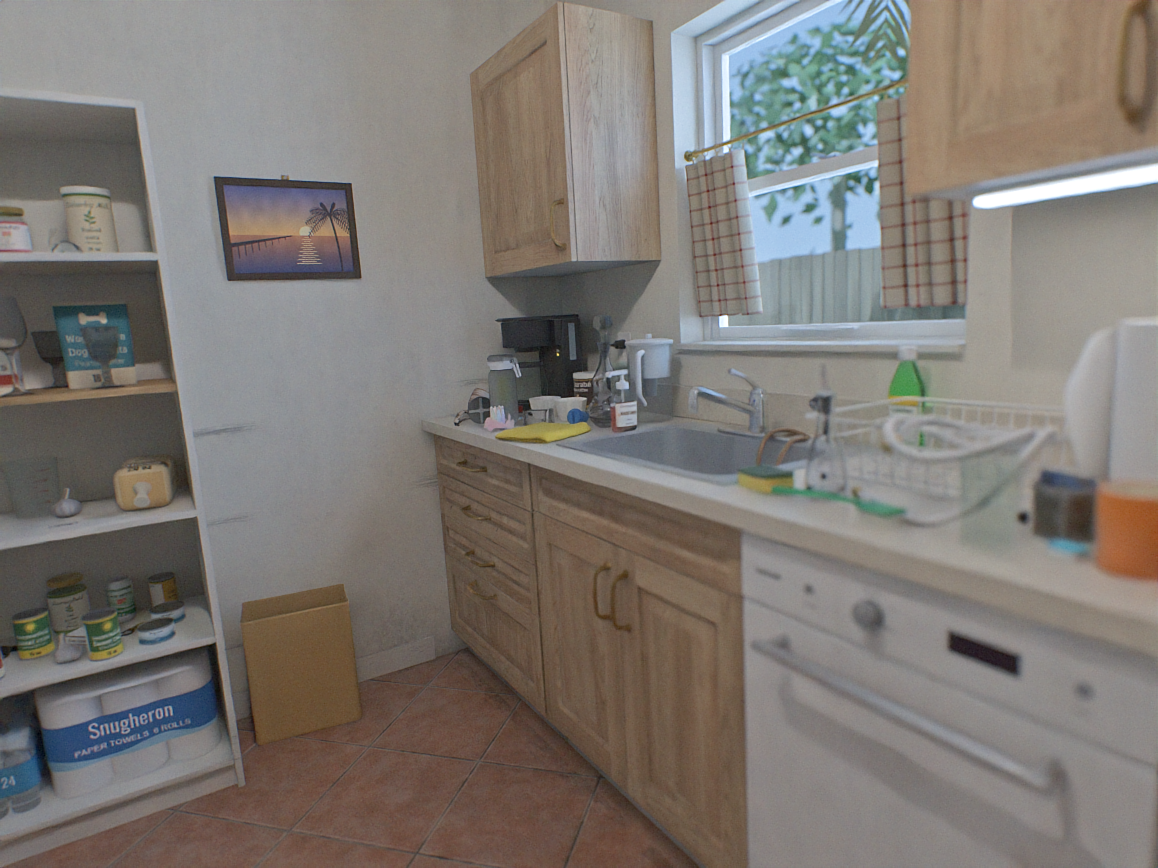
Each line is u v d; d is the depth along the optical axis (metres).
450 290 2.527
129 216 1.986
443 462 2.485
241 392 2.206
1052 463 1.305
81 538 2.011
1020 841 0.853
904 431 1.092
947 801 0.931
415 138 2.401
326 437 2.357
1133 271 1.177
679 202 2.128
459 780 1.930
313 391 2.319
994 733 0.863
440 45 2.410
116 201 1.966
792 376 1.830
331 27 2.224
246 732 2.224
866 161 1.682
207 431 2.168
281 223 2.203
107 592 1.987
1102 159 0.923
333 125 2.259
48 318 1.916
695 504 1.265
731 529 1.248
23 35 1.838
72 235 1.765
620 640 1.624
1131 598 0.740
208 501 2.191
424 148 2.421
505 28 2.525
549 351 2.576
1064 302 1.270
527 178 2.207
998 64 1.006
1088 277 1.233
